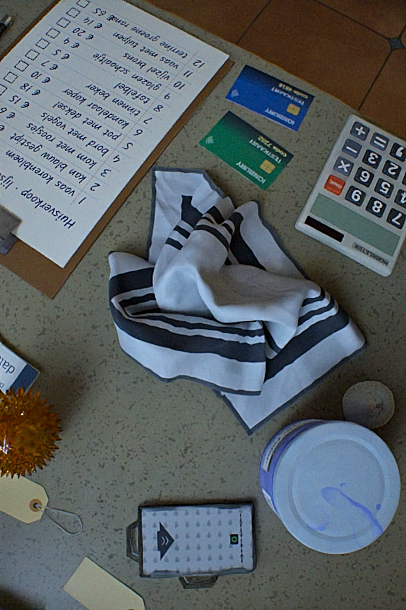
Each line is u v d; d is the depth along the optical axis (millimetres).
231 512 373
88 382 395
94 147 440
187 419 393
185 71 466
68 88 454
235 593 363
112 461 382
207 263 369
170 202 433
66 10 477
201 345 372
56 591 355
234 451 389
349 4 1444
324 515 309
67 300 410
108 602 355
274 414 396
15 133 439
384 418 392
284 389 401
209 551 365
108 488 377
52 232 419
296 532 306
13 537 363
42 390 391
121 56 466
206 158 448
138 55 467
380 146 445
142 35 474
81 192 429
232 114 460
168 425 391
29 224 419
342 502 311
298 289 373
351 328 398
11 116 443
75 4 480
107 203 428
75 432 385
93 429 387
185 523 369
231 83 470
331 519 308
